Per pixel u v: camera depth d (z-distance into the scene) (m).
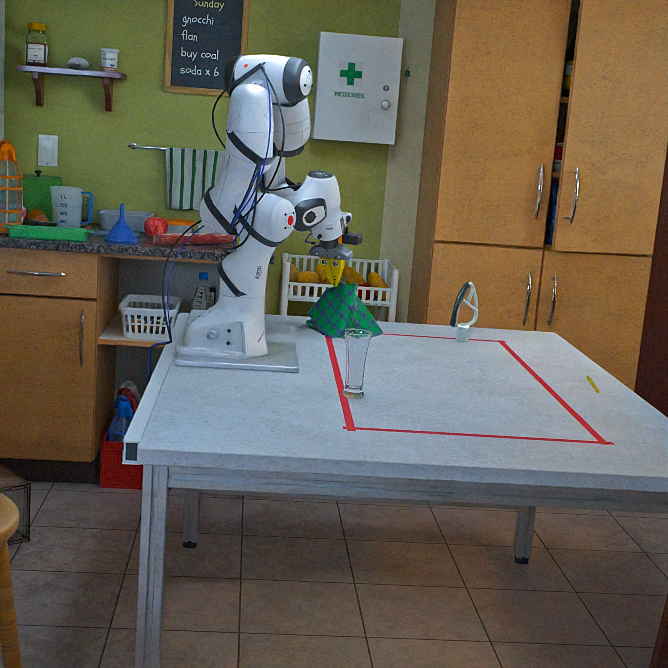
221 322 2.549
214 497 3.739
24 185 3.850
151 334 3.674
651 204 3.806
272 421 2.088
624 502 1.948
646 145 3.751
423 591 3.111
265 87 2.513
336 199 2.836
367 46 3.889
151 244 3.596
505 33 3.657
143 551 1.911
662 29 3.676
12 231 3.483
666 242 4.297
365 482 1.910
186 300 4.174
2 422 3.641
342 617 2.909
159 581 1.924
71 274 3.557
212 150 4.029
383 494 1.916
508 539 3.560
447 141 3.717
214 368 2.482
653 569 3.402
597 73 3.643
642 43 3.666
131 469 3.740
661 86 3.720
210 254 3.537
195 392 2.259
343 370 2.561
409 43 4.050
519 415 2.274
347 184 4.140
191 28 3.971
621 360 3.922
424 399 2.347
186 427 2.006
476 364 2.739
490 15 3.642
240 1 3.965
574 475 1.919
